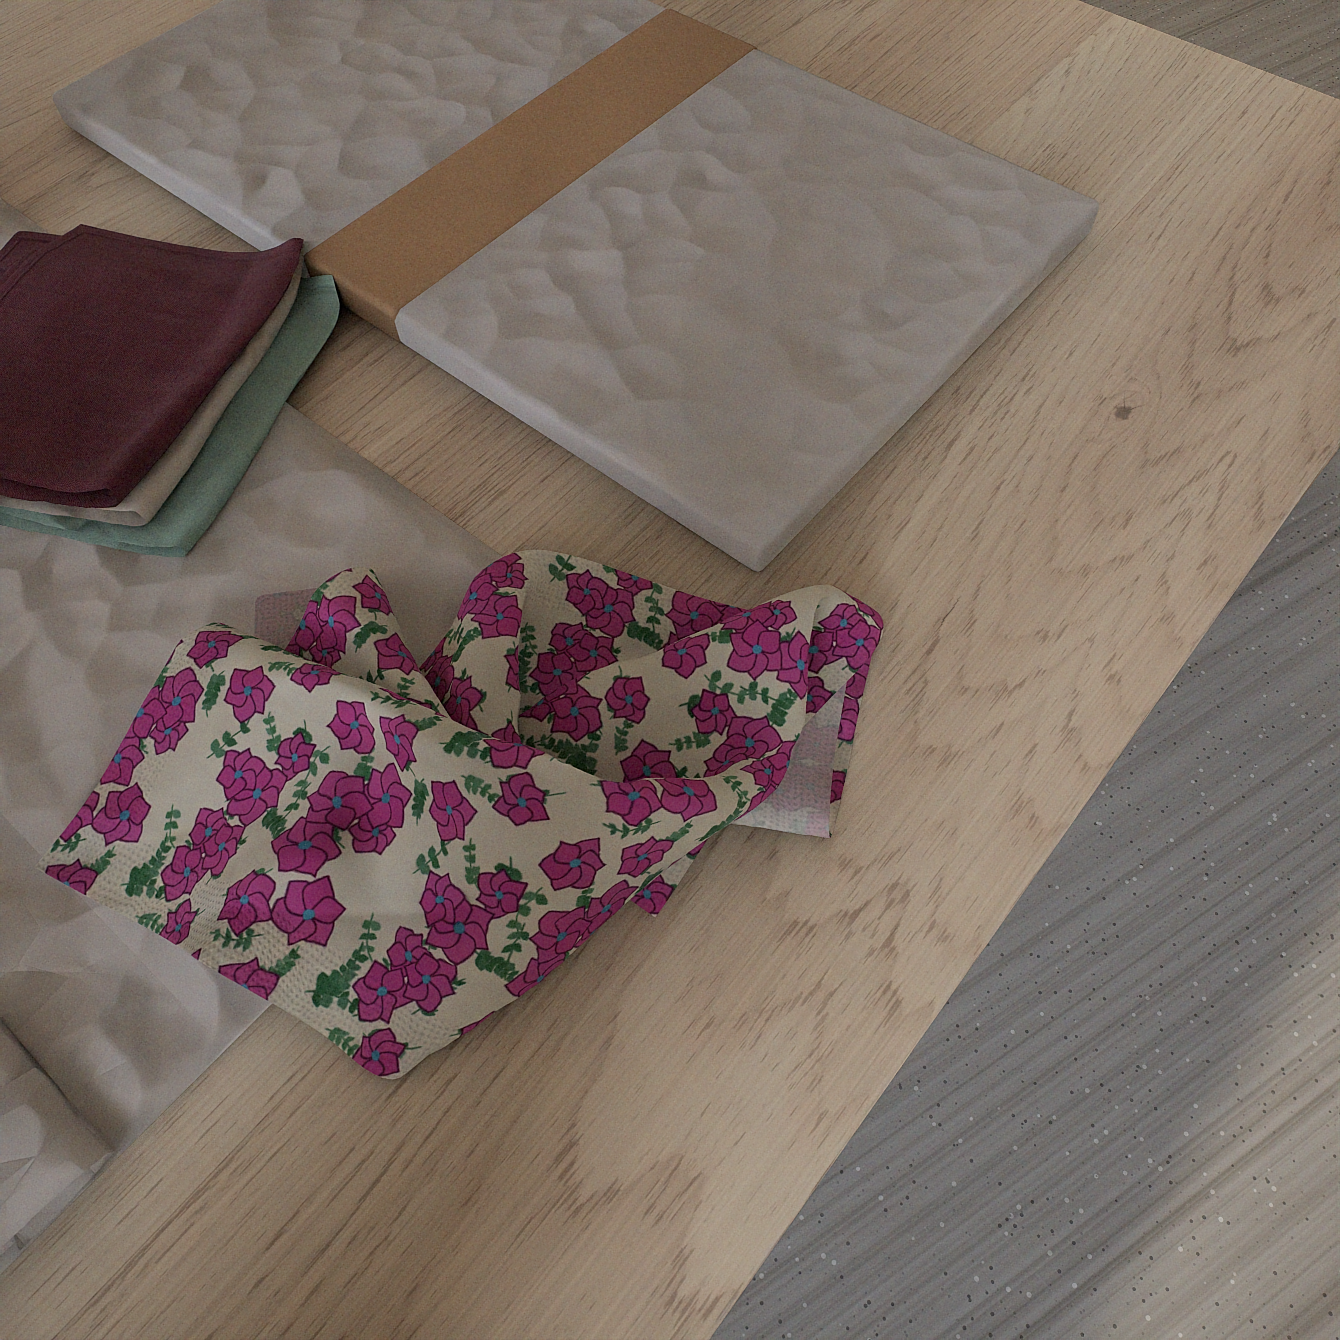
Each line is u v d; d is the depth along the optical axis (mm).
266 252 547
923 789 408
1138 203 575
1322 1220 531
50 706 430
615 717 409
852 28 662
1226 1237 528
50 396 497
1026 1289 519
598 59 615
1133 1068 568
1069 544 464
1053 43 650
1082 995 588
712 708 408
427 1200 341
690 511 457
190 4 689
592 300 516
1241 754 658
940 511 474
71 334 517
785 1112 352
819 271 524
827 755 411
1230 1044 573
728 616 447
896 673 434
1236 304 536
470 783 350
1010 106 620
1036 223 538
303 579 459
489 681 400
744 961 377
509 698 402
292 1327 324
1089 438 494
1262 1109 557
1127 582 454
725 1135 349
